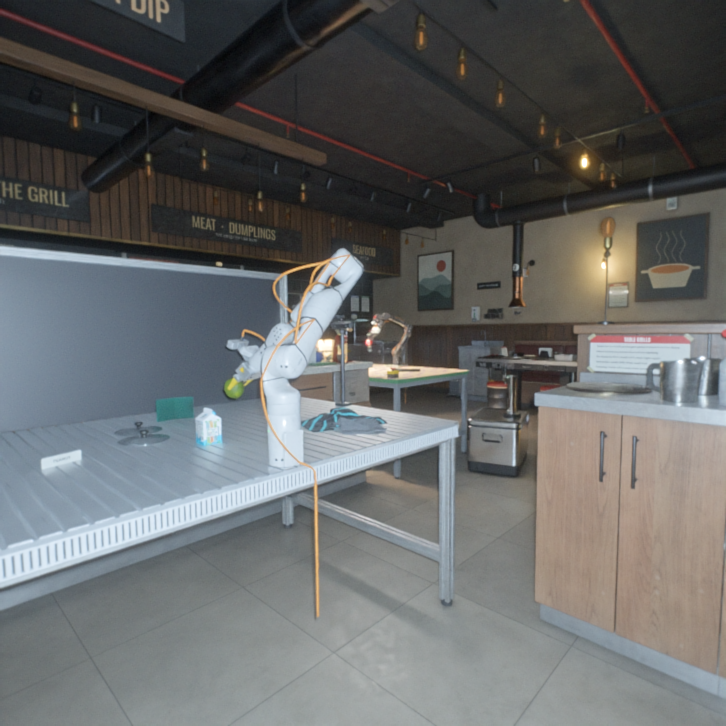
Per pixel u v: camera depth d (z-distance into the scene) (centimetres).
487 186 593.7
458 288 771.6
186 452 141.1
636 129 425.1
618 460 148.7
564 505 161.8
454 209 706.7
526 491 316.1
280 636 168.1
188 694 141.3
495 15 268.7
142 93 250.5
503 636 167.0
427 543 193.8
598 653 157.5
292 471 120.3
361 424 168.4
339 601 189.7
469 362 714.9
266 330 250.7
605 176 557.2
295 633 169.7
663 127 421.0
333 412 187.0
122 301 196.8
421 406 670.2
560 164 502.0
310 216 695.4
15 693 141.7
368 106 378.0
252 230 621.2
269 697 140.0
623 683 143.9
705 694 139.0
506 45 297.5
